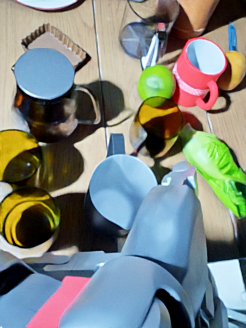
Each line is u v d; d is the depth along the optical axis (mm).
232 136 597
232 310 816
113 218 483
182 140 544
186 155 532
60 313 132
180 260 166
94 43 606
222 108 618
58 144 509
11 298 141
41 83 400
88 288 139
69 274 189
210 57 567
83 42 601
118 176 466
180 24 632
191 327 144
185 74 533
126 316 118
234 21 726
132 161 412
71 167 500
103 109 561
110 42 616
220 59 548
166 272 149
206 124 594
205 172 514
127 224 483
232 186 514
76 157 508
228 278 849
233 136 598
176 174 252
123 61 606
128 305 123
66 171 495
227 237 516
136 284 135
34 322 128
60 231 458
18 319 129
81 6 635
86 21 623
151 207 192
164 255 163
